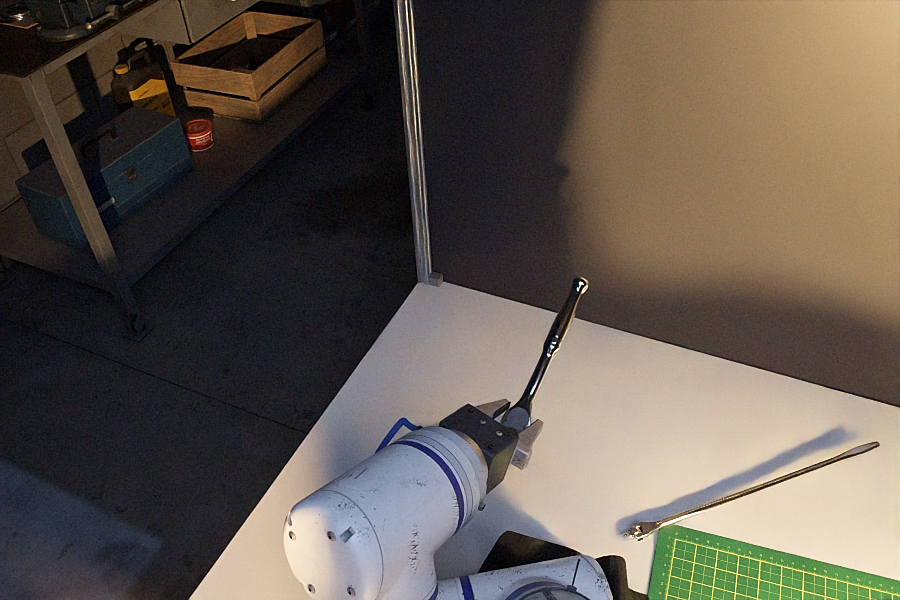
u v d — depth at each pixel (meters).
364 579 0.573
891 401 1.075
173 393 2.132
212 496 1.878
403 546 0.599
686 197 1.011
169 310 2.387
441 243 1.260
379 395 1.132
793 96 0.866
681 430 1.063
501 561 0.891
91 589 1.702
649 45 0.902
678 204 1.023
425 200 1.205
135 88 2.601
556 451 1.046
